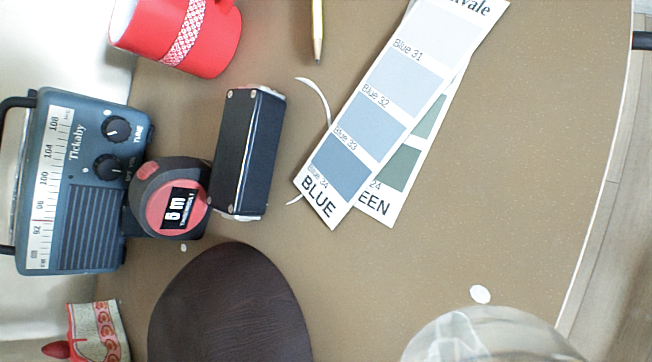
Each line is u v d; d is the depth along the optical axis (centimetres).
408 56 18.6
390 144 18.8
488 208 15.3
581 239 12.8
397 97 18.8
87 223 36.8
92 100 34.1
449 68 17.0
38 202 32.3
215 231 29.3
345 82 21.5
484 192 15.5
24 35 37.0
